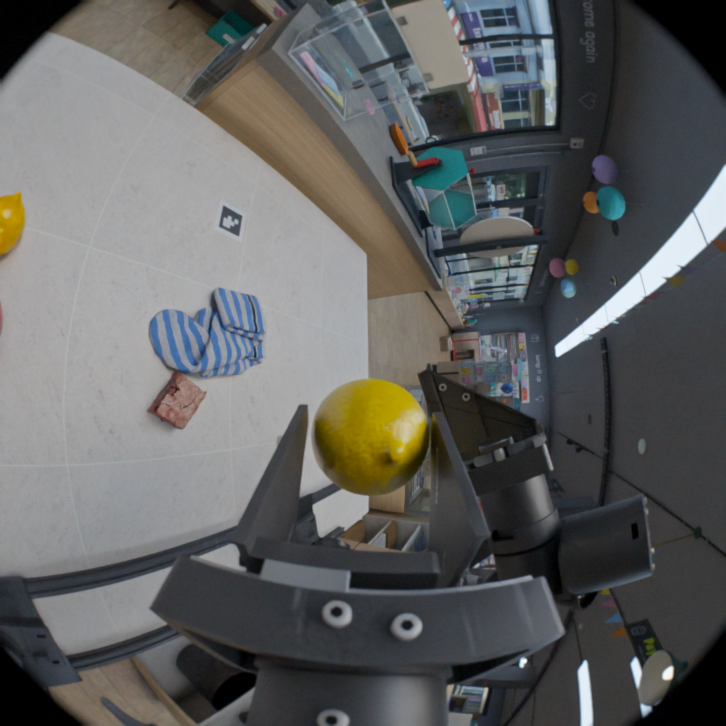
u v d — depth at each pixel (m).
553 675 1.752
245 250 0.467
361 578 0.059
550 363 6.775
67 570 0.137
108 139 0.196
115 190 0.233
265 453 0.488
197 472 0.354
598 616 1.610
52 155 0.128
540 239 0.960
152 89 0.223
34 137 0.089
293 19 0.274
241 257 0.458
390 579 0.059
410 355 3.946
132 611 0.190
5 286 0.119
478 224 0.976
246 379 0.463
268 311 0.521
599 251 2.717
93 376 0.231
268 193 0.517
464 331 8.188
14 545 0.085
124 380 0.270
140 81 0.196
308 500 0.547
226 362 0.378
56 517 0.152
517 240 1.009
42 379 0.170
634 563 0.076
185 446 0.343
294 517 0.108
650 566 0.067
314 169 0.591
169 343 0.320
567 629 2.272
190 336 0.347
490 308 7.724
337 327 0.757
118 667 0.326
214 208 0.396
